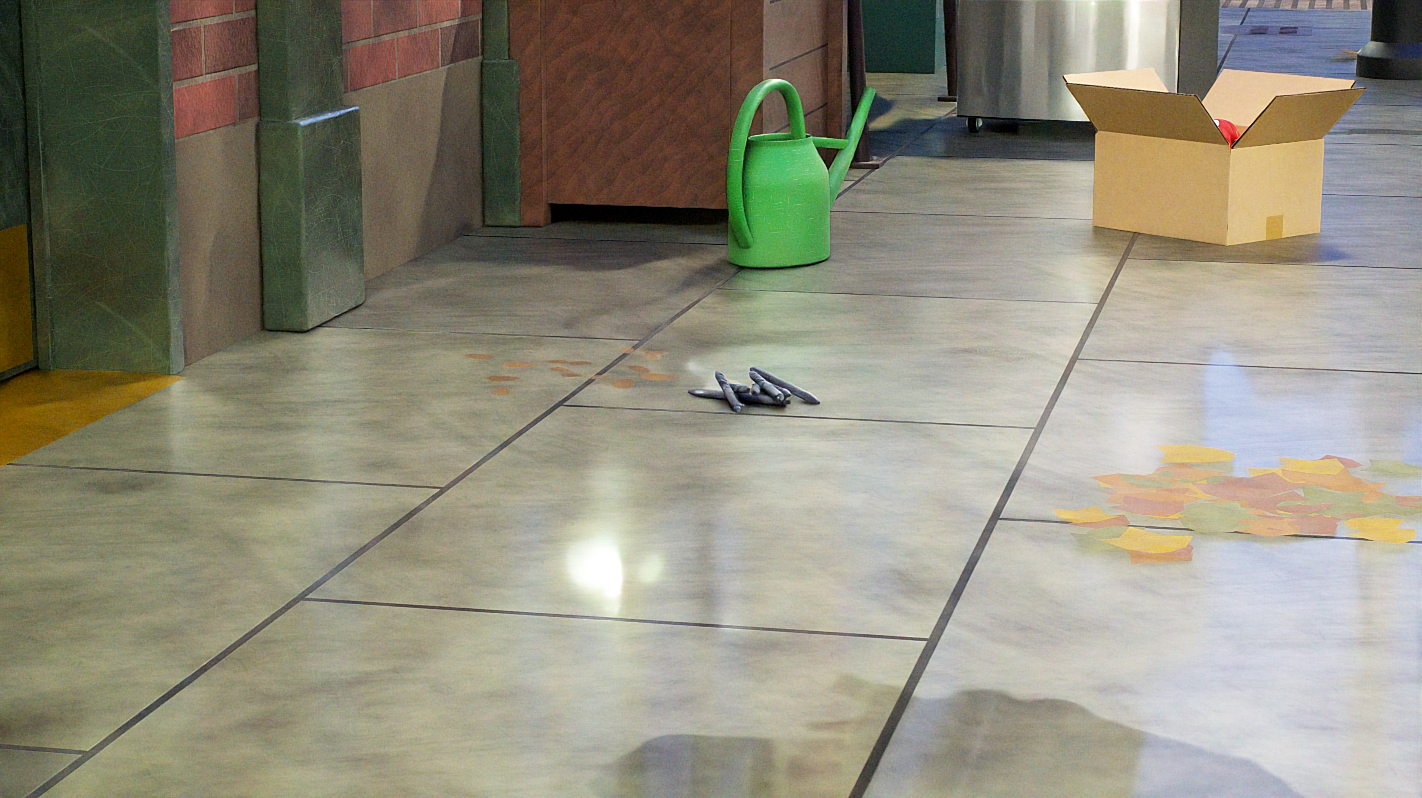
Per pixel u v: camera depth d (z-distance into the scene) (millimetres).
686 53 4868
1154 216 4875
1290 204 4851
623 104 4911
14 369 3596
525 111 4922
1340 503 2950
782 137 4618
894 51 7973
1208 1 6560
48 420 3350
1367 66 7838
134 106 3567
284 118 3899
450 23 4739
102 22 3553
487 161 4940
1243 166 4754
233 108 3819
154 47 3544
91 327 3642
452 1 4745
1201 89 6556
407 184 4557
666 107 4895
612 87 4909
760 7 4792
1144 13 6224
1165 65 6240
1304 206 4877
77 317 3644
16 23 3557
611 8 4881
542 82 4912
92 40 3561
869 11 7965
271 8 3870
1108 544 2781
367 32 4334
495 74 4905
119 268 3617
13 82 3557
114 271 3619
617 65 4899
